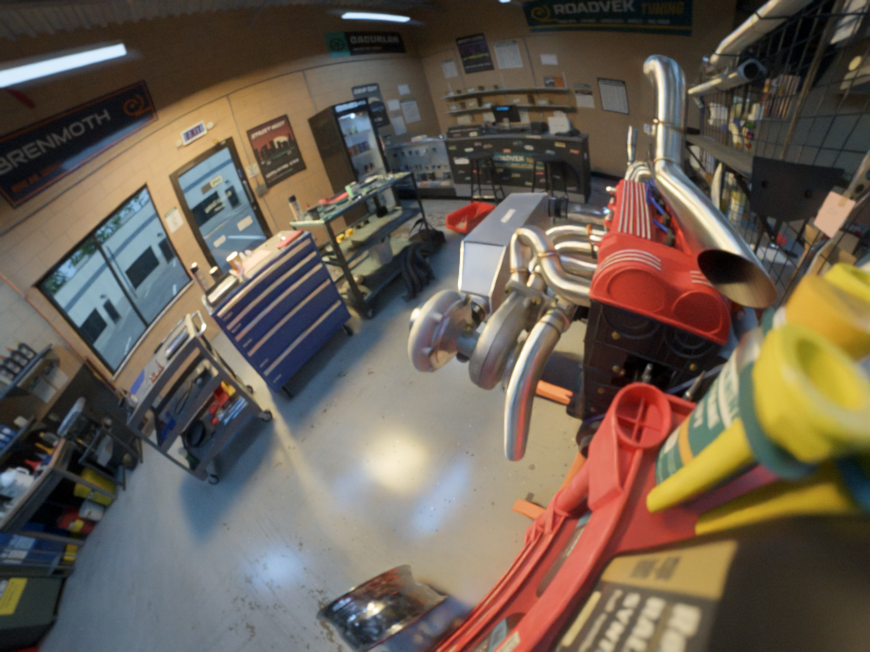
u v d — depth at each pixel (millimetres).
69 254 846
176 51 849
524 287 633
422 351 629
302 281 1644
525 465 1206
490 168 3093
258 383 2027
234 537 1051
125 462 1427
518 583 324
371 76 3191
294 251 1534
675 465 119
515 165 2872
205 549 937
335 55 2504
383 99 3602
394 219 2316
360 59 2852
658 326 316
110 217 1185
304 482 1347
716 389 93
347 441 1513
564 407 1368
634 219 376
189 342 1119
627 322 352
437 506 1155
